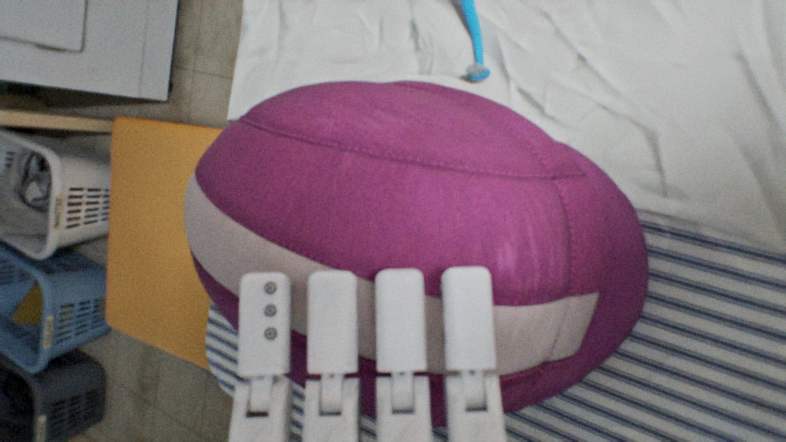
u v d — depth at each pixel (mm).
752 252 244
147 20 1562
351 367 156
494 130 226
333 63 343
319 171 207
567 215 221
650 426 271
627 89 262
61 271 1822
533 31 281
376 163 204
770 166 237
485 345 156
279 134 228
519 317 202
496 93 293
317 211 200
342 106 229
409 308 158
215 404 1746
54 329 1761
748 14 236
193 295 1604
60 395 1854
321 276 160
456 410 150
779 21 231
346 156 208
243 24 376
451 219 193
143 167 1667
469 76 291
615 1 260
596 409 283
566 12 273
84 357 2037
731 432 254
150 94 1632
